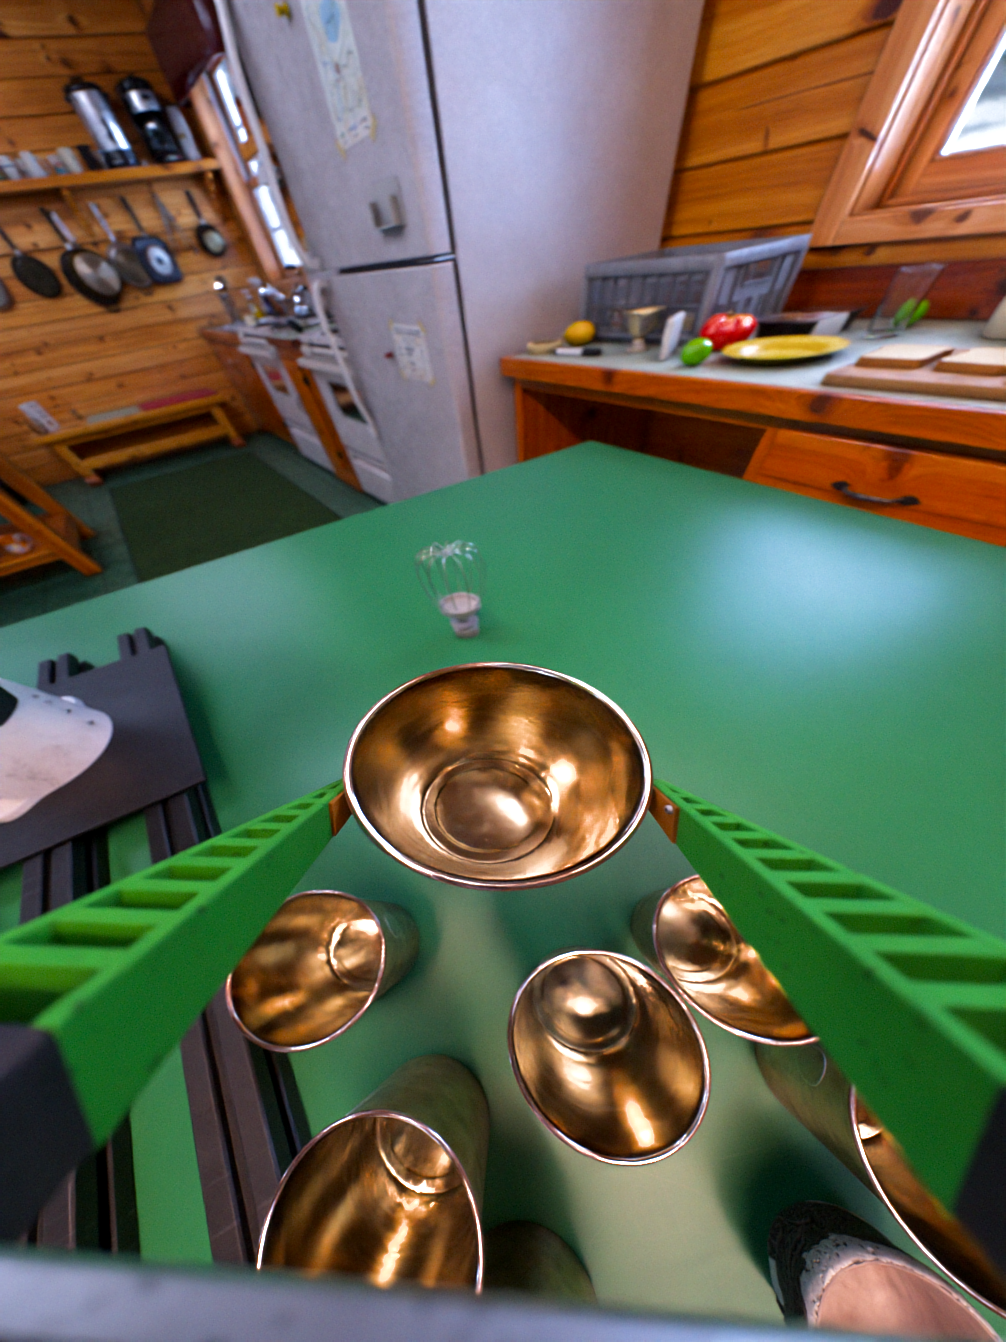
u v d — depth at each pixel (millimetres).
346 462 2559
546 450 1414
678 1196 220
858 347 812
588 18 782
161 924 58
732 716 416
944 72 753
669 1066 206
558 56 800
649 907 257
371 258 1088
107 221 2747
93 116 2373
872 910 59
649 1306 199
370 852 365
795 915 60
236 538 2447
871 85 767
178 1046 288
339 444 2445
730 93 911
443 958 305
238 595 684
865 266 909
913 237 837
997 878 298
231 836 87
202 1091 242
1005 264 778
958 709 392
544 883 97
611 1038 264
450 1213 212
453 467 1452
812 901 61
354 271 1289
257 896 76
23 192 2473
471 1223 192
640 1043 245
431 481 1657
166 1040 55
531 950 302
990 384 564
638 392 899
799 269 989
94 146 2538
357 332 1373
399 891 340
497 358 1172
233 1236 205
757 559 586
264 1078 249
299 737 463
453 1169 234
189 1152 252
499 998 285
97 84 2324
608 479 818
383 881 347
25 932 56
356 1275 179
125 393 3419
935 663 431
